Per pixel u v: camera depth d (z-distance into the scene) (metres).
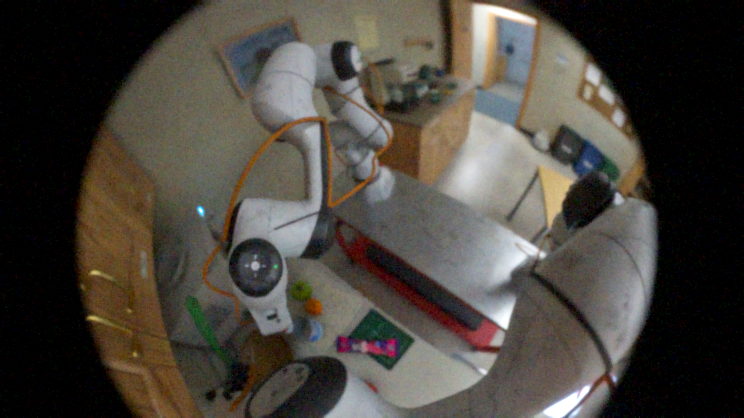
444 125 1.375
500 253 0.685
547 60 1.024
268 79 0.219
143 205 0.340
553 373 0.058
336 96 0.451
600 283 0.051
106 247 0.129
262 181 1.038
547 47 0.851
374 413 0.127
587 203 0.119
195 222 0.605
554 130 1.783
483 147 2.200
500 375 0.112
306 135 0.280
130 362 0.078
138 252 0.229
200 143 0.627
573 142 1.482
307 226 0.293
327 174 0.312
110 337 0.066
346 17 0.678
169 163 0.540
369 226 0.847
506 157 2.062
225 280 0.525
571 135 1.440
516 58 2.946
